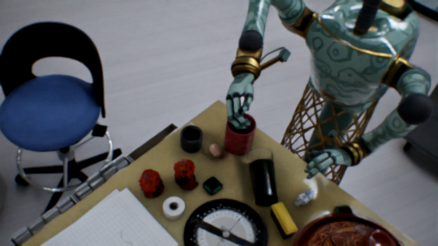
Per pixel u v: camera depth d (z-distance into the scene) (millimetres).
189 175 1048
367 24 1109
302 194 1089
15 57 1661
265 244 1010
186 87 2586
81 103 1656
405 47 1126
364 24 1110
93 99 1692
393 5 1166
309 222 1007
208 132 1226
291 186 1131
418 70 1043
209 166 1150
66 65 2623
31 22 2864
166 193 1086
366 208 1106
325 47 1148
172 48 2807
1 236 1887
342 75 1154
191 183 1080
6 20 2857
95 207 1039
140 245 986
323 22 1155
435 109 2060
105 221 1017
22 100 1641
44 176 2106
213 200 1075
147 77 2614
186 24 2984
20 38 1628
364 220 1023
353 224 980
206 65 2728
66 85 1711
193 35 2912
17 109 1610
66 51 1710
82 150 2226
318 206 1098
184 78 2635
